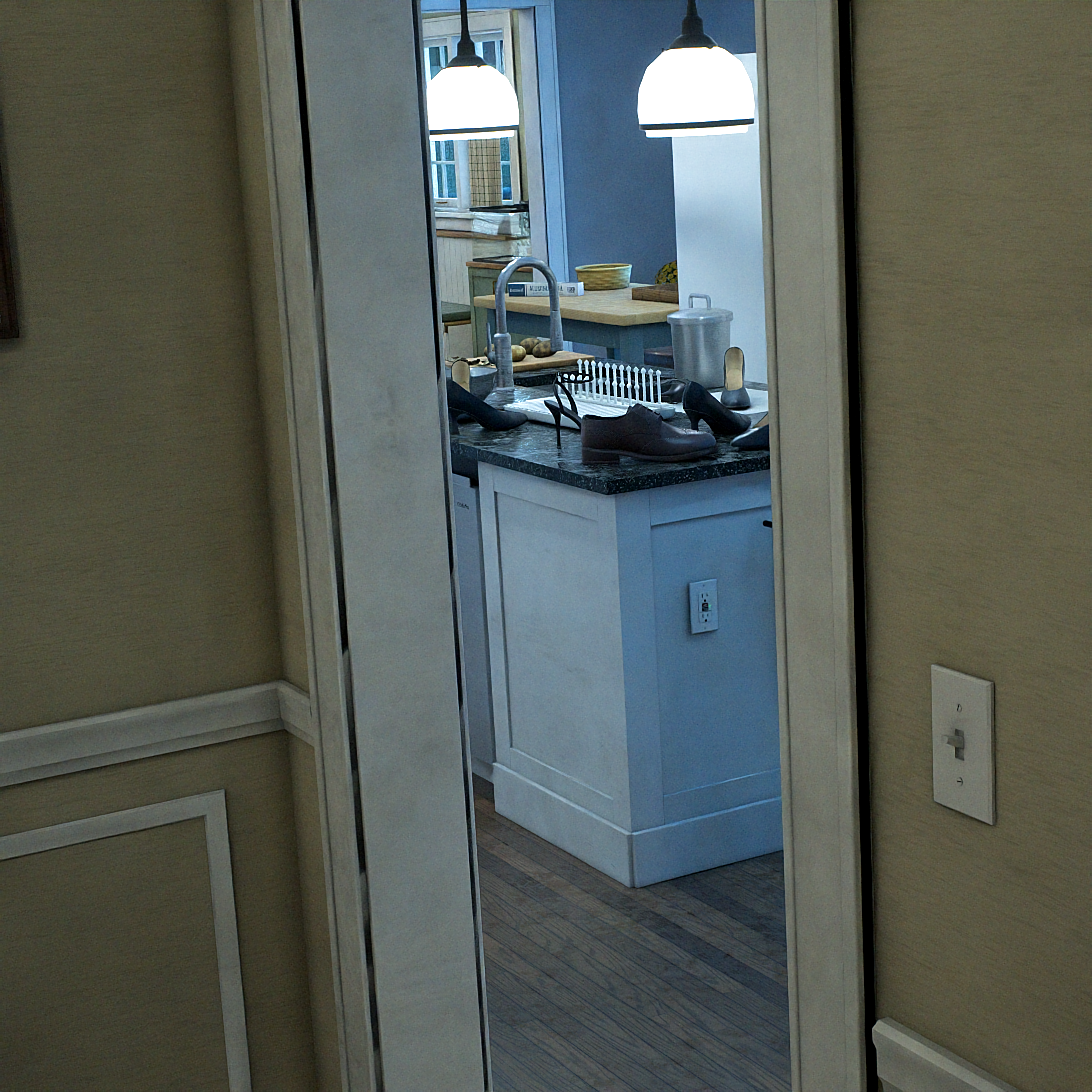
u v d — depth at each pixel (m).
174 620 2.885
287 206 2.661
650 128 4.849
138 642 2.865
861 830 1.779
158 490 2.846
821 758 1.807
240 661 2.942
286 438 2.829
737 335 6.035
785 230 1.739
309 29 2.572
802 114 1.695
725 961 4.233
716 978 4.155
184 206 2.802
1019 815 1.615
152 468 2.837
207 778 2.945
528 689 4.978
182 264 2.813
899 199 1.631
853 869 1.783
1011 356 1.546
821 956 1.852
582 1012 4.035
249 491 2.910
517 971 4.241
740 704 4.728
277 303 2.785
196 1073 3.007
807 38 1.674
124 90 2.739
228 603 2.920
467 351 12.674
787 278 1.746
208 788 2.948
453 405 5.111
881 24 1.619
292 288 2.687
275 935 3.034
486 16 12.614
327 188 2.615
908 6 1.588
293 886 3.036
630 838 4.628
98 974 2.911
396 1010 2.845
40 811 2.834
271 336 2.821
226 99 2.808
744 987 4.106
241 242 2.849
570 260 10.637
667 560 4.573
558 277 10.599
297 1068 3.085
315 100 2.590
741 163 5.890
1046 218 1.492
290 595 2.903
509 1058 3.860
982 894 1.669
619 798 4.651
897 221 1.637
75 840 2.861
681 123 4.795
